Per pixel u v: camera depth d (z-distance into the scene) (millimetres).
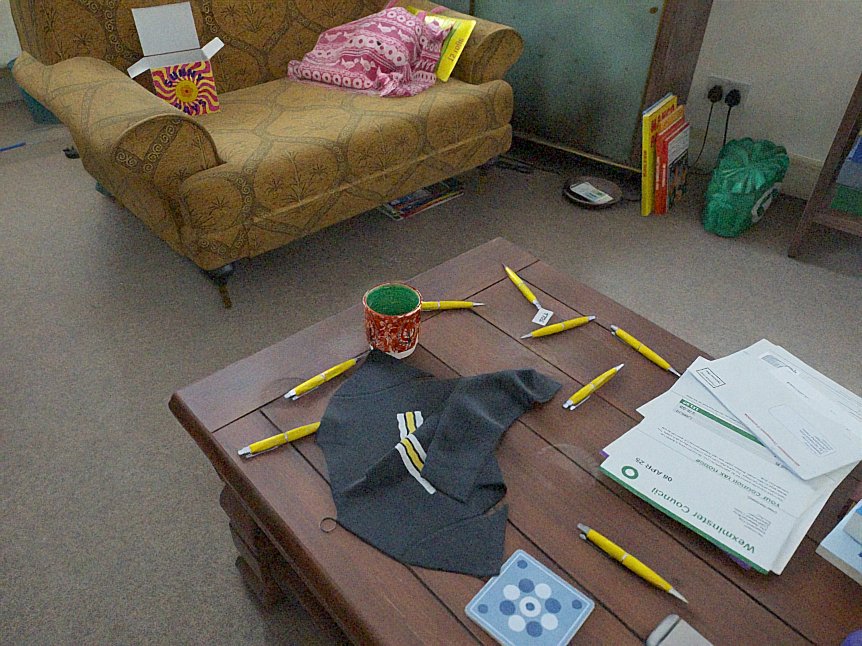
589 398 966
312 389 965
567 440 904
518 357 1030
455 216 2253
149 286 1905
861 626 713
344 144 1784
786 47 2232
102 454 1436
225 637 1141
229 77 2056
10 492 1355
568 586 733
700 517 795
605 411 947
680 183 2355
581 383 991
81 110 1600
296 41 2164
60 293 1869
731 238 2192
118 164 1500
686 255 2105
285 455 871
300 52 2184
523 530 794
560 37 2285
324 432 893
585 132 2401
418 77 2094
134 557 1251
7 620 1152
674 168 2275
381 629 697
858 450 877
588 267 2038
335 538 778
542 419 932
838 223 1974
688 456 870
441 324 1087
